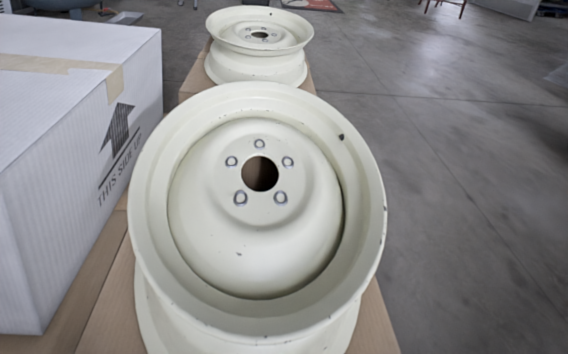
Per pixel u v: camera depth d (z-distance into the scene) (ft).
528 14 12.156
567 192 3.318
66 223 1.198
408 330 1.967
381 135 3.922
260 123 1.744
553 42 9.490
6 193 0.880
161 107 2.286
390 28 8.916
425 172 3.367
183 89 2.531
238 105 1.922
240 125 1.703
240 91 1.954
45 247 1.083
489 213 2.930
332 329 1.053
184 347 0.964
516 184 3.347
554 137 4.334
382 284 2.214
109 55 1.617
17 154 0.922
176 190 1.326
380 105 4.641
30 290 1.030
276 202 1.280
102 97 1.378
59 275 1.189
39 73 1.368
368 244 1.048
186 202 1.239
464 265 2.416
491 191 3.206
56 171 1.100
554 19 13.366
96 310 1.134
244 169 1.873
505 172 3.514
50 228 1.100
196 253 1.077
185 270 0.989
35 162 0.987
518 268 2.442
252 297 0.988
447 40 8.391
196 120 1.713
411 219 2.768
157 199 1.215
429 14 11.415
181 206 1.234
